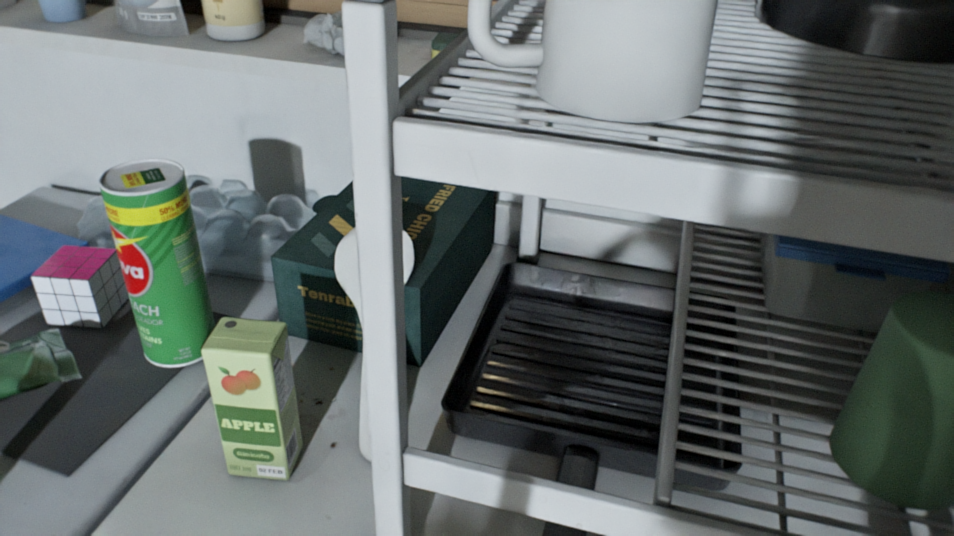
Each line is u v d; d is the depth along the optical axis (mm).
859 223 282
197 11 947
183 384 665
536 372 644
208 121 882
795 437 596
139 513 517
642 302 727
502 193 821
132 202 588
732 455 438
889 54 434
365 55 298
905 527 402
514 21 491
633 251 794
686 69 332
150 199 591
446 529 513
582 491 404
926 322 384
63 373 635
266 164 891
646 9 312
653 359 667
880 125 352
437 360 665
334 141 847
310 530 509
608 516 402
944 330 379
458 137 310
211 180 927
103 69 887
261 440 521
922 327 380
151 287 631
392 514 446
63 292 704
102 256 728
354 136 319
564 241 811
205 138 896
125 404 638
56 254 729
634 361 664
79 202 946
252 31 855
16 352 622
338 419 599
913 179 297
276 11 934
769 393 486
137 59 851
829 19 448
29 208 929
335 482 545
